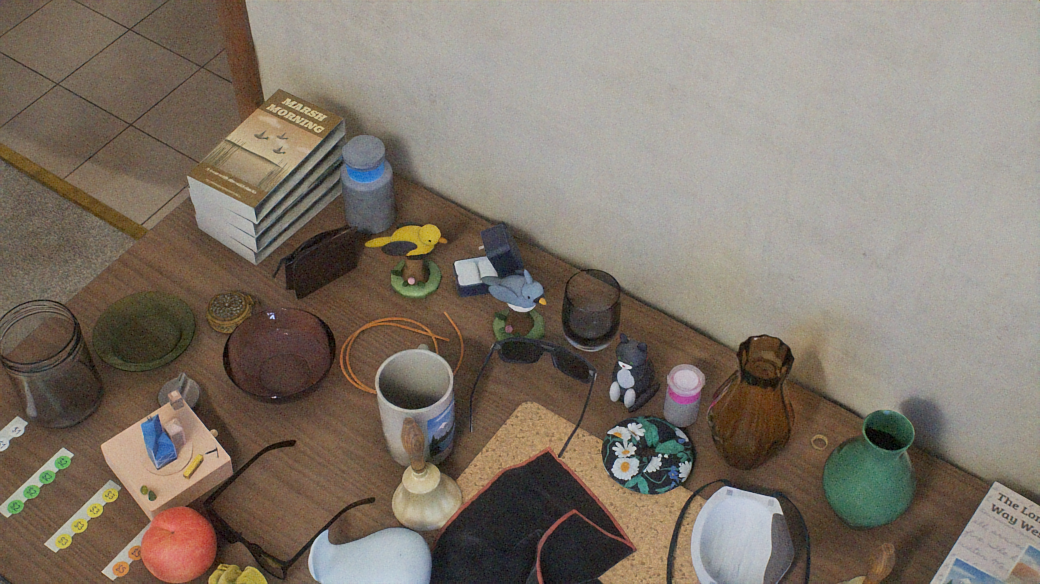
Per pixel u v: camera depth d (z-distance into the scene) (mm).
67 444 1711
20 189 2980
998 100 1320
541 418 1729
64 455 1701
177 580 1562
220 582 1568
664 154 1656
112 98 3152
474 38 1721
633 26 1543
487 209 1958
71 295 2799
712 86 1532
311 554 1533
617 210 1783
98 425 1728
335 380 1770
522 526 1632
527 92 1731
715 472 1685
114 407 1745
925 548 1621
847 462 1563
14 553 1619
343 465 1692
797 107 1478
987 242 1447
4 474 1685
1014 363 1543
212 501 1615
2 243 2886
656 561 1606
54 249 2875
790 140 1517
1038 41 1251
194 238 1919
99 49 3255
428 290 1851
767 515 1599
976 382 1600
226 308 1815
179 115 3118
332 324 1826
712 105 1552
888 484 1545
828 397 1783
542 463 1685
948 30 1300
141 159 3033
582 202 1816
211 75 3199
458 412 1740
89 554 1618
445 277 1875
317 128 1882
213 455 1648
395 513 1643
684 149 1629
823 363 1743
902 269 1548
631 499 1657
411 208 1953
